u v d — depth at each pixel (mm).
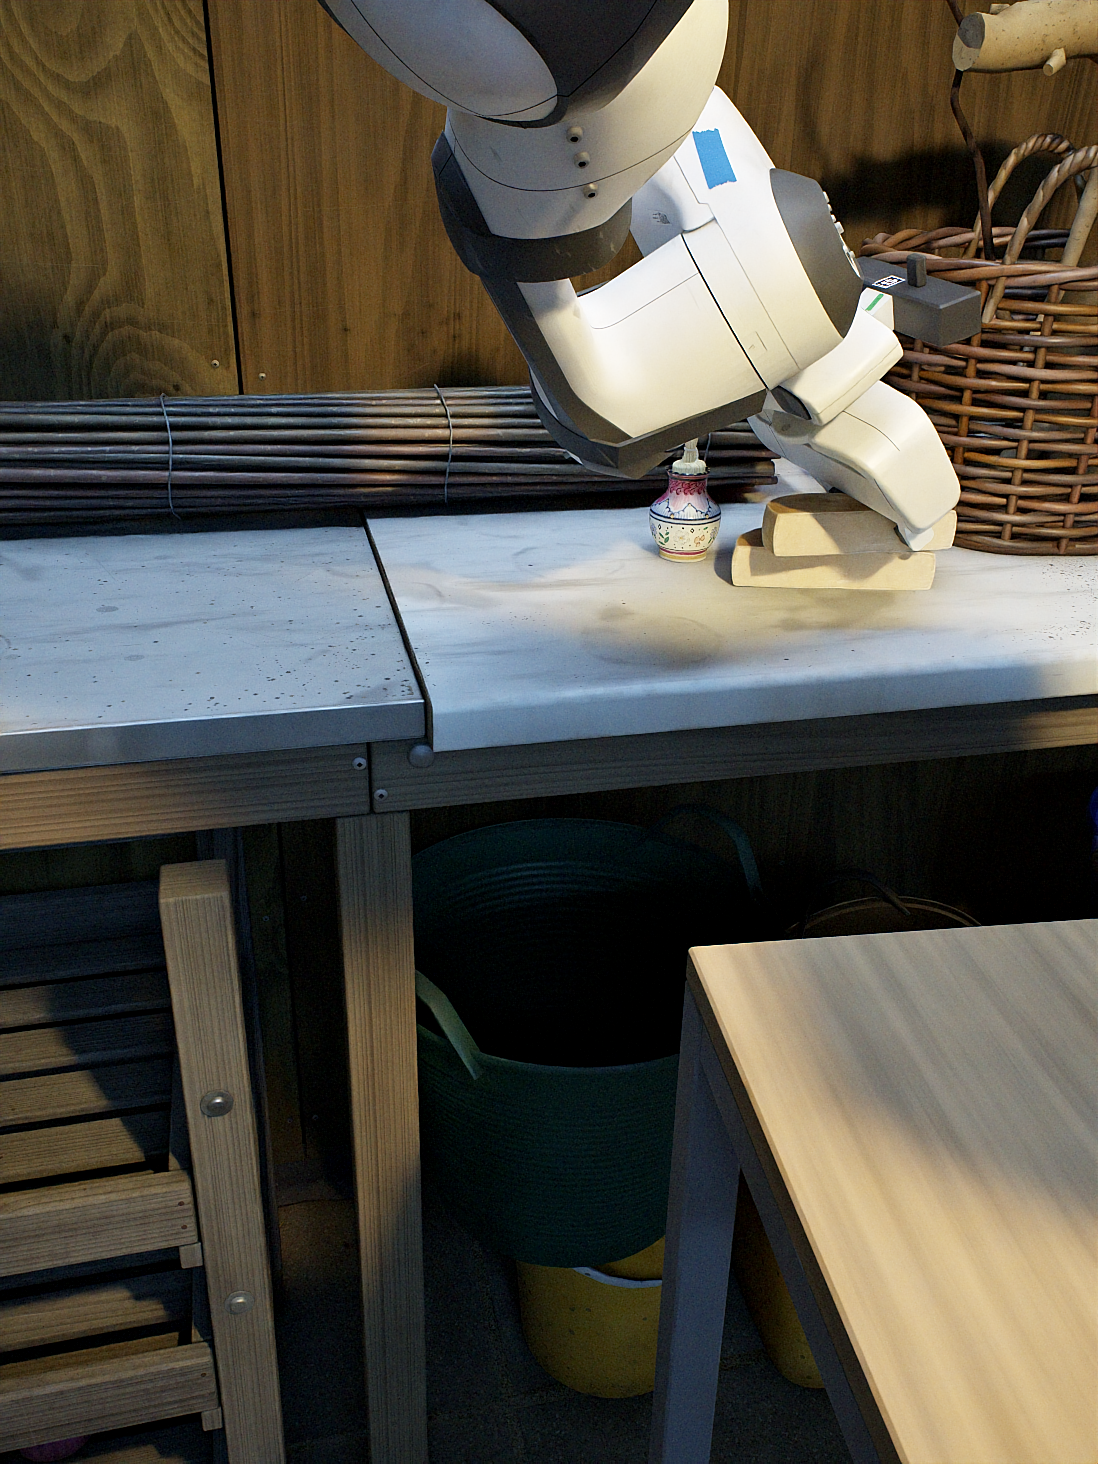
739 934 1295
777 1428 1371
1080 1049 479
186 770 731
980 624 843
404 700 736
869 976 515
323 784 754
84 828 732
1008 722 846
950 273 904
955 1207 410
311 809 759
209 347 1181
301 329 1192
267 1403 995
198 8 1068
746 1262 1483
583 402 673
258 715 718
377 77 1117
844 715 786
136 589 890
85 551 960
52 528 1007
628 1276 1294
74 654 788
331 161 1137
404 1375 987
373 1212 909
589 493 1063
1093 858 1214
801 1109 447
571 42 304
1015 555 970
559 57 308
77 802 724
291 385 1211
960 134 1250
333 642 813
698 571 927
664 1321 614
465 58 311
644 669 768
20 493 956
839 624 839
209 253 1148
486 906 1385
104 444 968
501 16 299
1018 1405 350
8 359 1149
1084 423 913
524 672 761
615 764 793
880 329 747
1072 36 906
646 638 812
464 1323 1476
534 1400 1392
